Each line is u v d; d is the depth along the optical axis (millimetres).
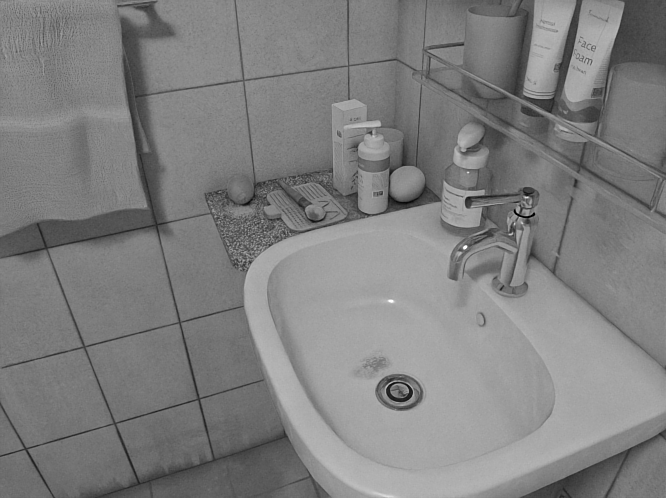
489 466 519
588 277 704
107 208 921
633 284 635
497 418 718
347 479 512
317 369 807
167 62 908
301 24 956
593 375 608
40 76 768
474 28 638
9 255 979
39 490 1308
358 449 694
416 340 853
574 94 546
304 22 956
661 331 611
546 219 756
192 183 1039
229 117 998
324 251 853
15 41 736
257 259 804
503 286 724
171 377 1272
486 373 757
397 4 1000
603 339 653
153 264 1099
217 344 1271
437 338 845
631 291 640
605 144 480
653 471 666
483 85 665
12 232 875
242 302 1233
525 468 515
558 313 694
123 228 1035
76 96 813
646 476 679
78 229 1003
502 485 508
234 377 1347
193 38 903
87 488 1364
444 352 824
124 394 1248
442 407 749
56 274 1033
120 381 1224
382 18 1004
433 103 968
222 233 938
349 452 536
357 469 520
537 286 739
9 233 873
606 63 515
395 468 521
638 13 545
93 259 1045
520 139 577
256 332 678
